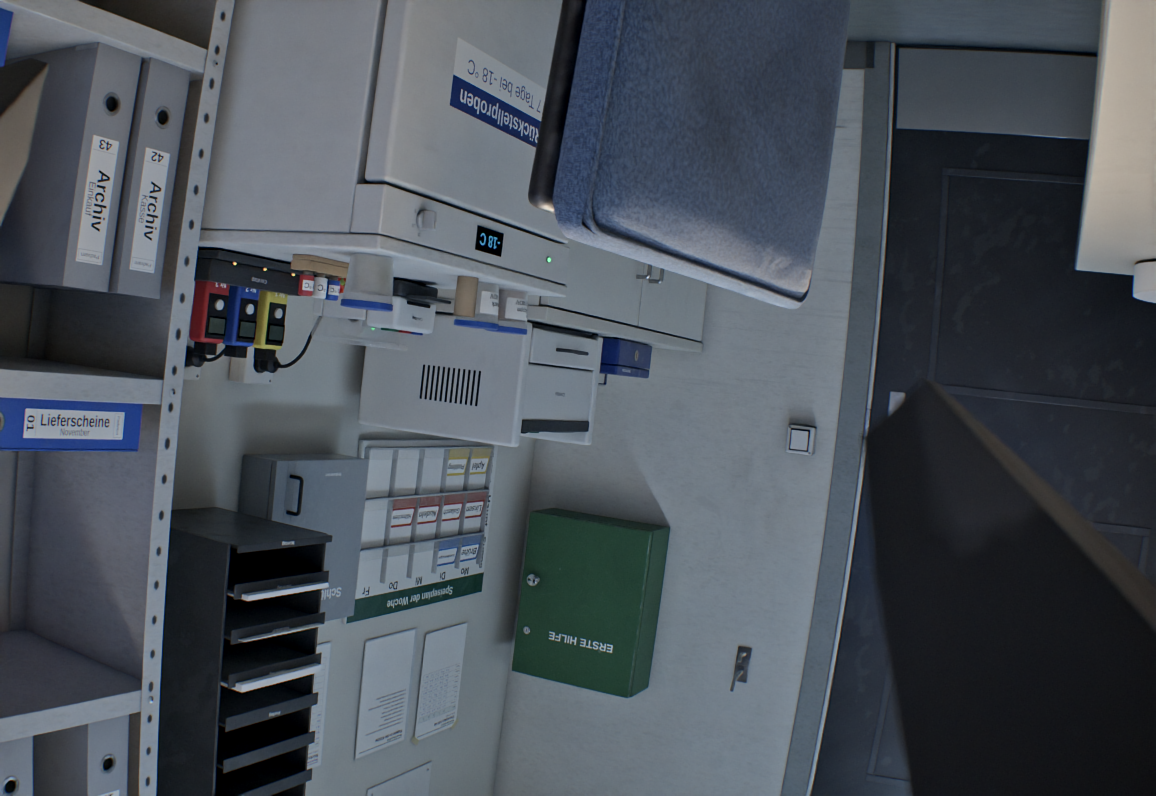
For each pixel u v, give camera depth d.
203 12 1.506
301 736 1.838
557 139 0.686
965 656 0.087
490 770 3.120
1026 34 2.429
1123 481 2.351
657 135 0.692
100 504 1.545
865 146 2.726
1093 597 0.076
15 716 1.244
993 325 2.547
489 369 2.165
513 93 1.631
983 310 2.562
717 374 2.906
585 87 0.654
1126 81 0.632
